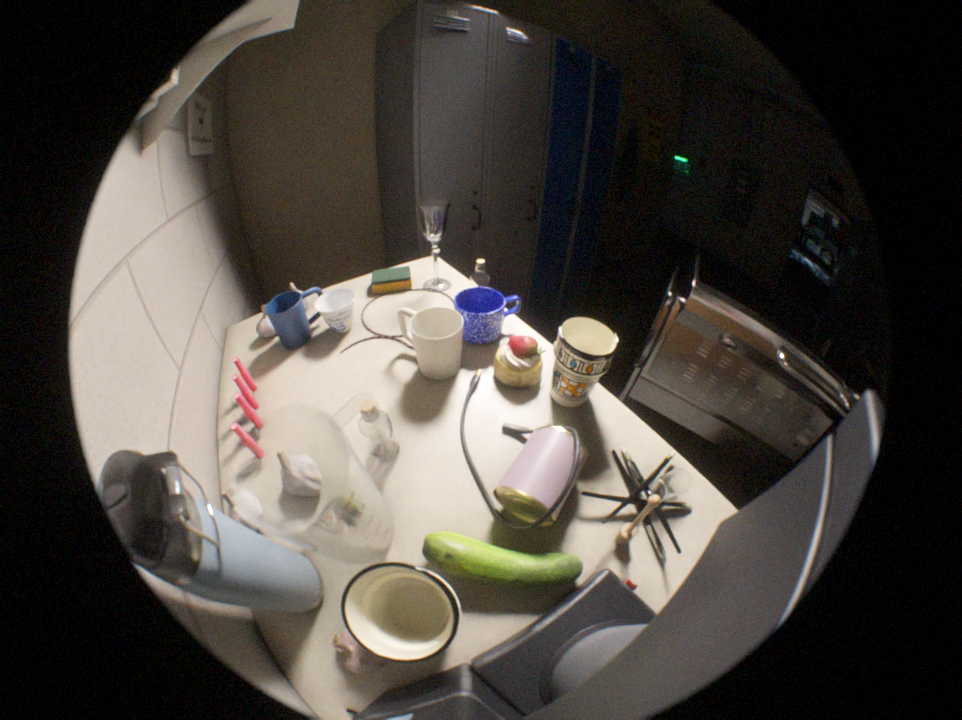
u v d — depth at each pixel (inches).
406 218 41.01
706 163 119.17
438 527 11.19
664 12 36.23
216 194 21.83
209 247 19.36
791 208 81.00
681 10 28.45
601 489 12.61
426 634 6.74
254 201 34.48
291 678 3.45
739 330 20.91
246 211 34.44
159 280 9.44
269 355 18.80
